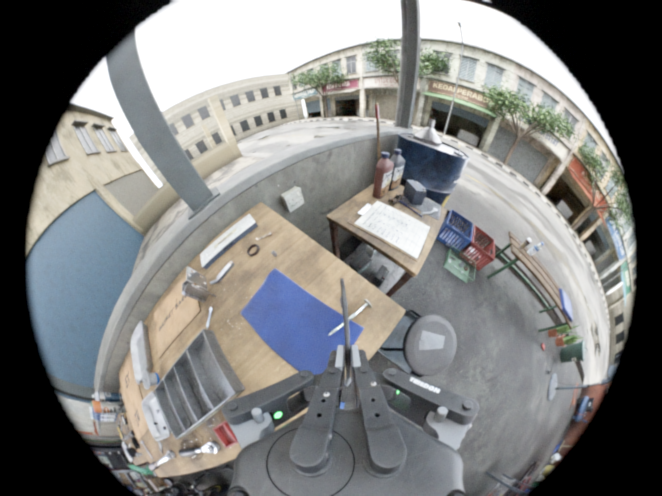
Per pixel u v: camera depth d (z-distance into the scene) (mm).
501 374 439
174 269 312
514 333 571
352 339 205
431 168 637
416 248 456
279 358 196
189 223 296
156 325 216
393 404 53
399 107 782
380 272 876
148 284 237
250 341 212
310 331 217
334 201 811
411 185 544
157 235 2238
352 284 257
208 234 373
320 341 207
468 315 807
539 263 458
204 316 239
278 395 51
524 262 512
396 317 216
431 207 577
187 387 136
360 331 211
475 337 698
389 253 461
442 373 633
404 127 861
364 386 58
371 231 512
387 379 61
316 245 311
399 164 520
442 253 1142
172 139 138
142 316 228
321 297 249
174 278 323
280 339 212
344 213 583
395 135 777
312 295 252
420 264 427
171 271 304
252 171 395
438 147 614
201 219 324
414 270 418
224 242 328
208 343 180
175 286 286
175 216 2511
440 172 625
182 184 235
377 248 483
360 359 93
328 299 246
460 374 586
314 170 557
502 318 692
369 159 775
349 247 1270
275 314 236
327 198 748
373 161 820
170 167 179
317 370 182
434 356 446
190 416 102
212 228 375
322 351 198
